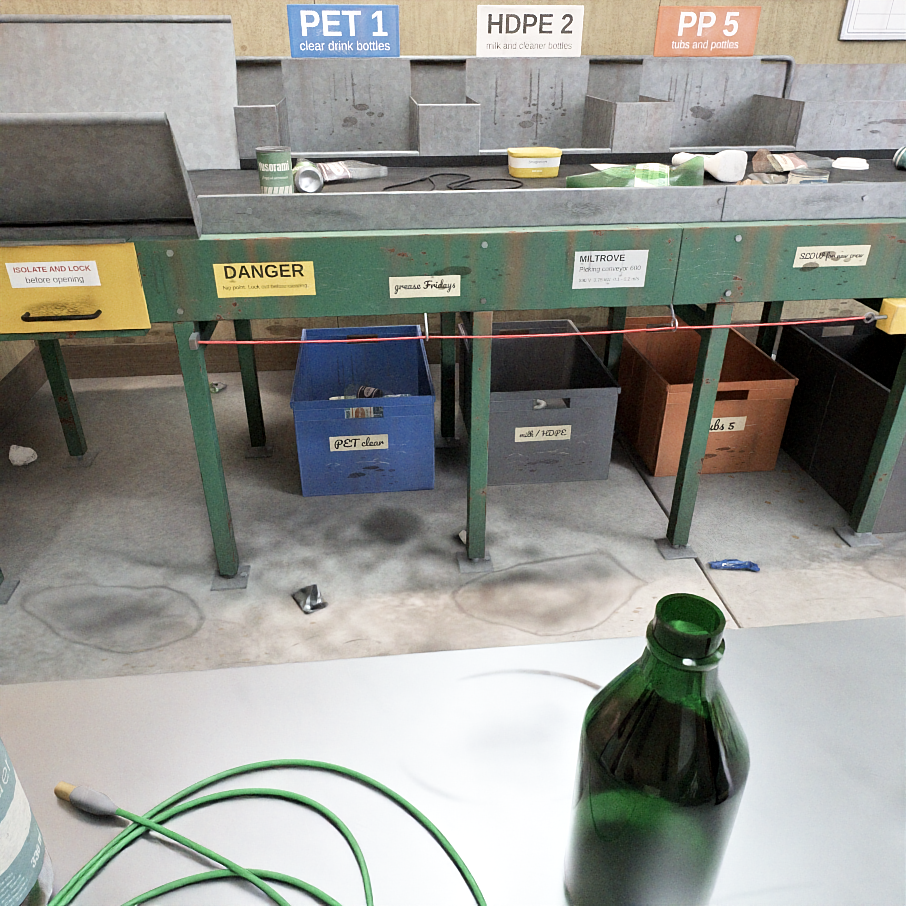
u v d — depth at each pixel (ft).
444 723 1.418
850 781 1.309
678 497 6.360
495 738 1.388
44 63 6.480
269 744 1.376
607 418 7.361
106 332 5.110
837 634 1.629
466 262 5.141
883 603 6.052
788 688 1.495
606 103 7.015
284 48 8.416
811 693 1.483
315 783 1.305
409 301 5.232
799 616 5.916
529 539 6.813
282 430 8.677
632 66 8.879
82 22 6.479
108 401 9.356
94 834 1.221
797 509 7.245
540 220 5.189
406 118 7.581
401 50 8.550
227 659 5.506
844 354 8.386
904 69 9.225
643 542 6.774
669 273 5.337
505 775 1.319
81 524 7.016
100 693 1.482
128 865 1.176
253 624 5.832
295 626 5.812
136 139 4.319
